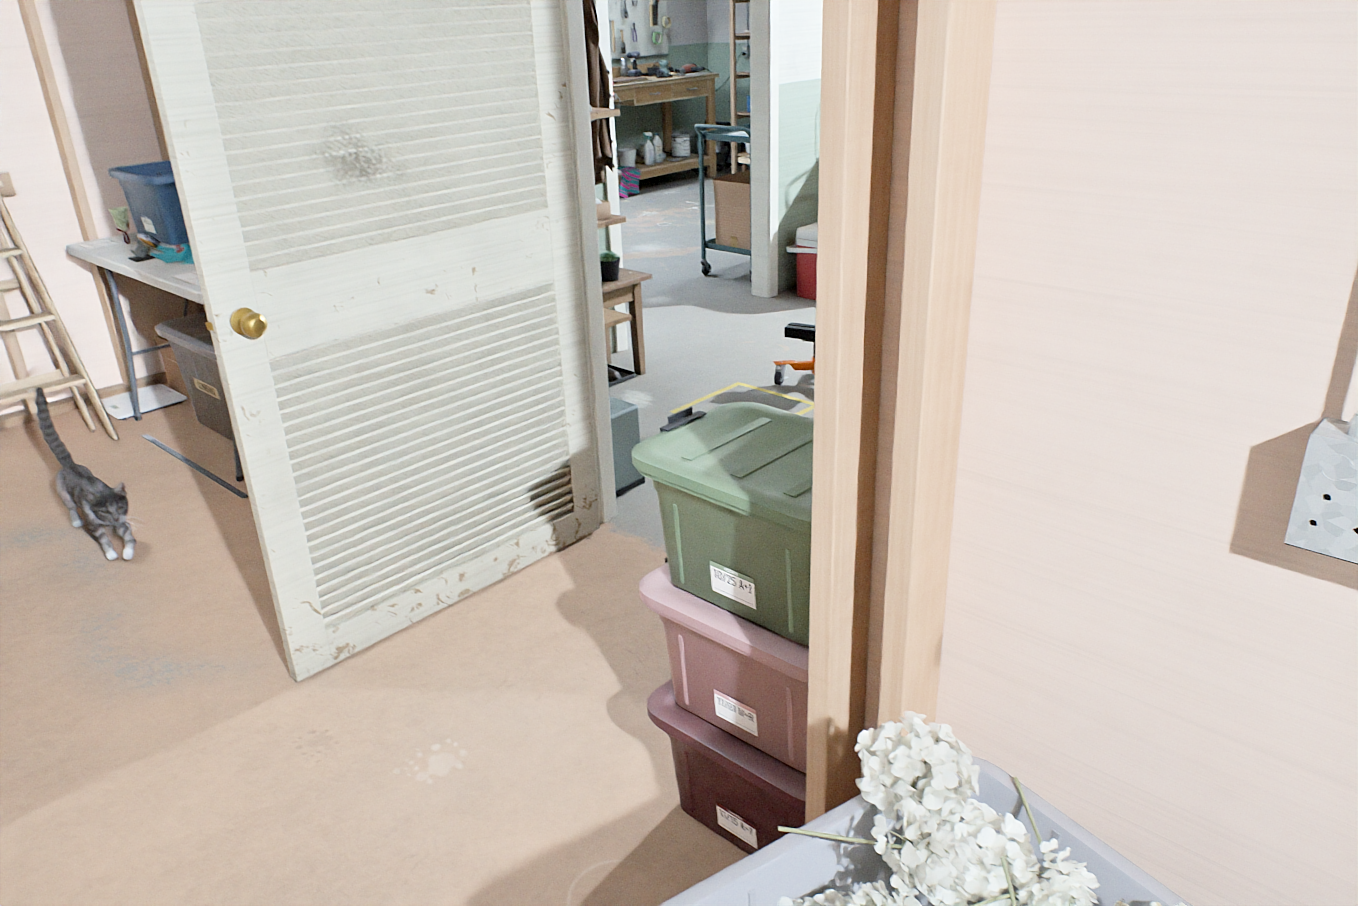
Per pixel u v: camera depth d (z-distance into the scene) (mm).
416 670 2653
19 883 2048
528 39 2630
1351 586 1042
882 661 1385
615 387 4504
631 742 2368
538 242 2810
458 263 2636
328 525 2555
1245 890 1235
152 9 1970
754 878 1121
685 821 2137
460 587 2926
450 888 1998
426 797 2229
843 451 1333
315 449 2493
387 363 2583
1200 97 991
